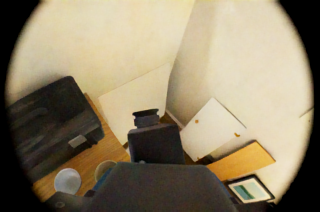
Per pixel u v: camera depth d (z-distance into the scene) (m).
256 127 0.772
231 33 0.634
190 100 1.128
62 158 0.407
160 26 0.671
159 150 0.089
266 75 0.601
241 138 0.902
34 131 0.324
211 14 0.660
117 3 0.441
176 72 1.091
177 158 0.090
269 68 0.576
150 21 0.604
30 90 0.437
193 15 0.738
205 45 0.780
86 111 0.383
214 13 0.645
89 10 0.397
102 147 0.505
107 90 0.756
